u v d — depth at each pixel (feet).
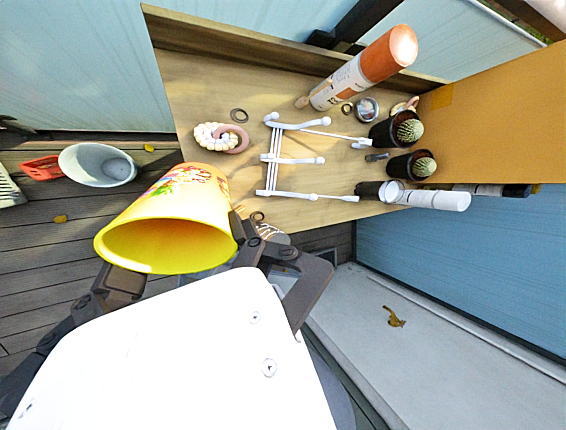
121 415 0.175
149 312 0.265
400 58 0.863
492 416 2.220
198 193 0.437
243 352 0.200
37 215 2.880
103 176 2.948
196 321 0.237
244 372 0.186
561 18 1.137
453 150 1.666
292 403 0.168
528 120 1.272
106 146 2.384
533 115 1.250
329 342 3.494
